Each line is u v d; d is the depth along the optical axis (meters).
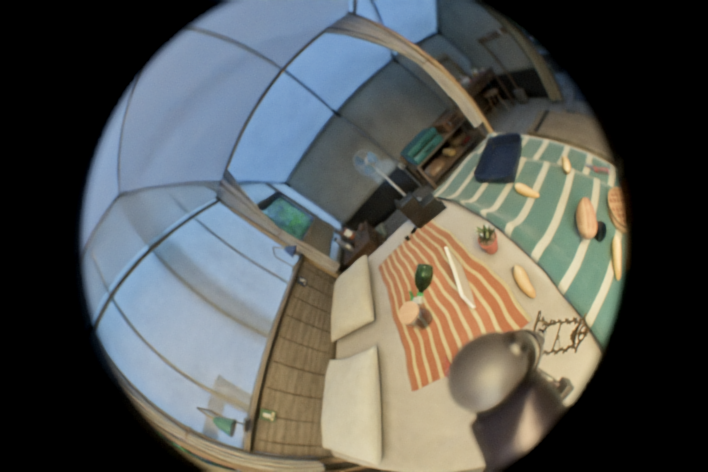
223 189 1.010
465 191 0.766
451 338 0.439
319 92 1.331
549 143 0.247
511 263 0.382
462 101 0.659
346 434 0.302
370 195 2.526
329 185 2.438
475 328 0.386
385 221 2.794
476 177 0.663
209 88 0.264
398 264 0.967
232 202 1.096
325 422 0.397
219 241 0.982
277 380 0.566
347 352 0.836
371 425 0.316
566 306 0.122
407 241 1.019
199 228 0.889
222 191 1.039
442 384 0.339
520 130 0.854
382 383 0.520
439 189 0.991
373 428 0.305
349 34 0.416
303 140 1.918
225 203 1.114
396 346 0.615
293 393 0.555
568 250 0.166
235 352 0.592
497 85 0.978
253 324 0.799
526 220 0.369
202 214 0.963
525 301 0.274
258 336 0.763
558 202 0.229
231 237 1.097
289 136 1.663
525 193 0.379
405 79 1.447
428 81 1.413
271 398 0.462
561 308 0.138
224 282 0.838
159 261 0.487
